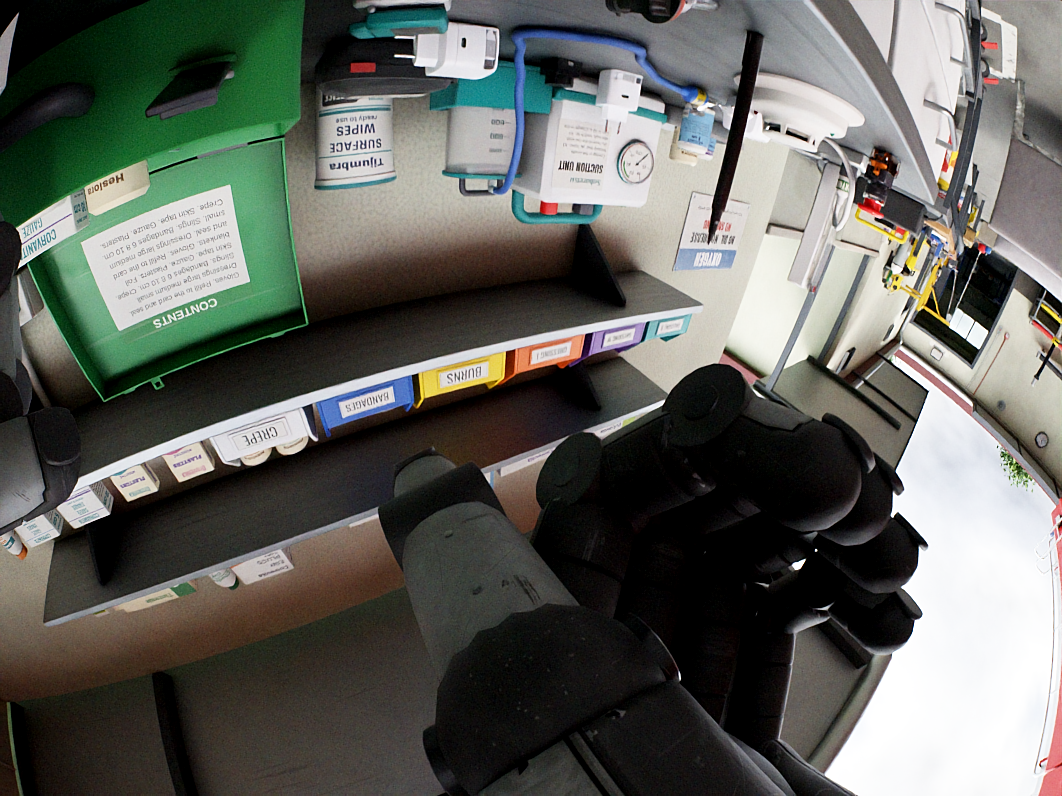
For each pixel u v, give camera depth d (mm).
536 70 375
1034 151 393
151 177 230
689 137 503
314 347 597
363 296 698
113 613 629
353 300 691
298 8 91
